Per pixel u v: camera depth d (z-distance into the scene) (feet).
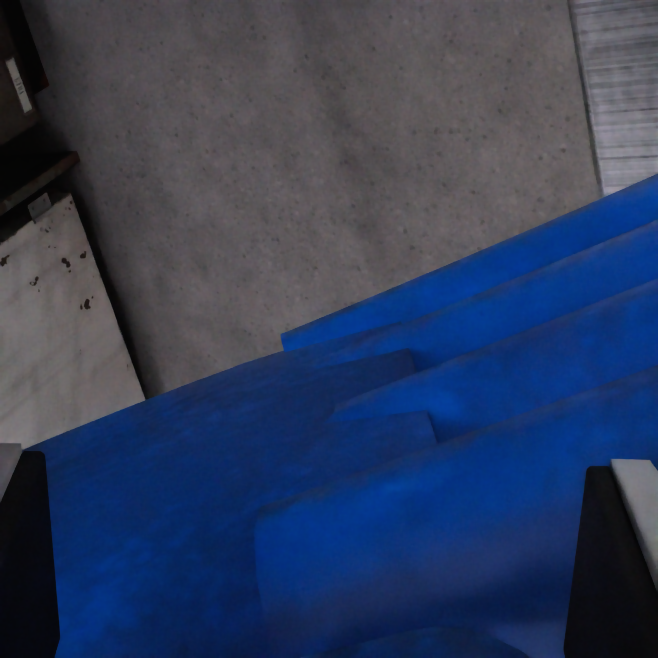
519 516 0.350
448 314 0.538
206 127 5.706
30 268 6.051
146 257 6.432
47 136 6.403
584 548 0.313
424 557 0.354
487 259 0.618
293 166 5.515
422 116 4.974
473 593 0.349
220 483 0.435
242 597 0.375
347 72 5.080
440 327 0.532
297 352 0.591
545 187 4.805
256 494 0.418
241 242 5.959
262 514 0.391
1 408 5.935
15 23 5.987
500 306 0.529
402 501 0.366
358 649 0.283
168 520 0.422
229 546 0.394
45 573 0.315
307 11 5.042
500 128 4.789
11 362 5.975
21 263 6.001
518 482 0.354
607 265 0.525
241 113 5.536
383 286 5.565
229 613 0.372
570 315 0.463
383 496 0.370
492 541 0.350
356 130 5.205
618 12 1.240
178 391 0.603
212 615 0.373
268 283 5.994
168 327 6.621
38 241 6.087
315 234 5.647
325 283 5.768
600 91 1.295
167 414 0.555
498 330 0.520
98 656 0.377
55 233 6.178
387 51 4.914
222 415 0.508
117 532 0.427
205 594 0.380
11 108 5.757
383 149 5.173
